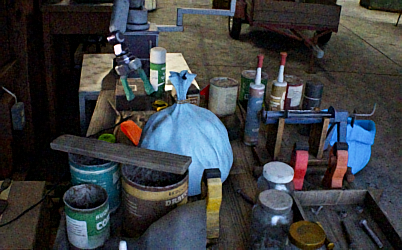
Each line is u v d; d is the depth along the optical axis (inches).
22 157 103.83
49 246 59.11
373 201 46.35
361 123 110.16
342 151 47.44
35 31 113.13
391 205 97.46
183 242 31.52
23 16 90.32
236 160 56.46
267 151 57.57
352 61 197.84
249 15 201.64
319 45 218.03
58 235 41.43
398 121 140.60
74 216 37.25
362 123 109.88
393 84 173.82
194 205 34.12
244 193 49.23
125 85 64.33
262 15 188.65
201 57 186.31
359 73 182.77
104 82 78.95
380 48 224.49
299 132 64.28
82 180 41.92
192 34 219.16
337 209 47.42
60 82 147.38
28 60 102.04
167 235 32.43
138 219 39.86
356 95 159.05
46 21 103.70
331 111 55.61
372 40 238.83
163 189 38.29
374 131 102.85
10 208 52.94
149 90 62.86
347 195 47.93
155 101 69.93
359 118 140.55
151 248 32.78
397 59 208.51
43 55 118.62
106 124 63.22
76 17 104.92
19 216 51.43
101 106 68.61
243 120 68.60
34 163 103.82
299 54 200.64
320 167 53.98
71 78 138.67
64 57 143.81
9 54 92.99
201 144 46.79
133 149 42.20
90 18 105.33
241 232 43.82
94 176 41.67
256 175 53.07
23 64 94.87
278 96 58.79
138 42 80.49
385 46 229.56
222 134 49.43
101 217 38.07
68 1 106.38
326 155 57.50
